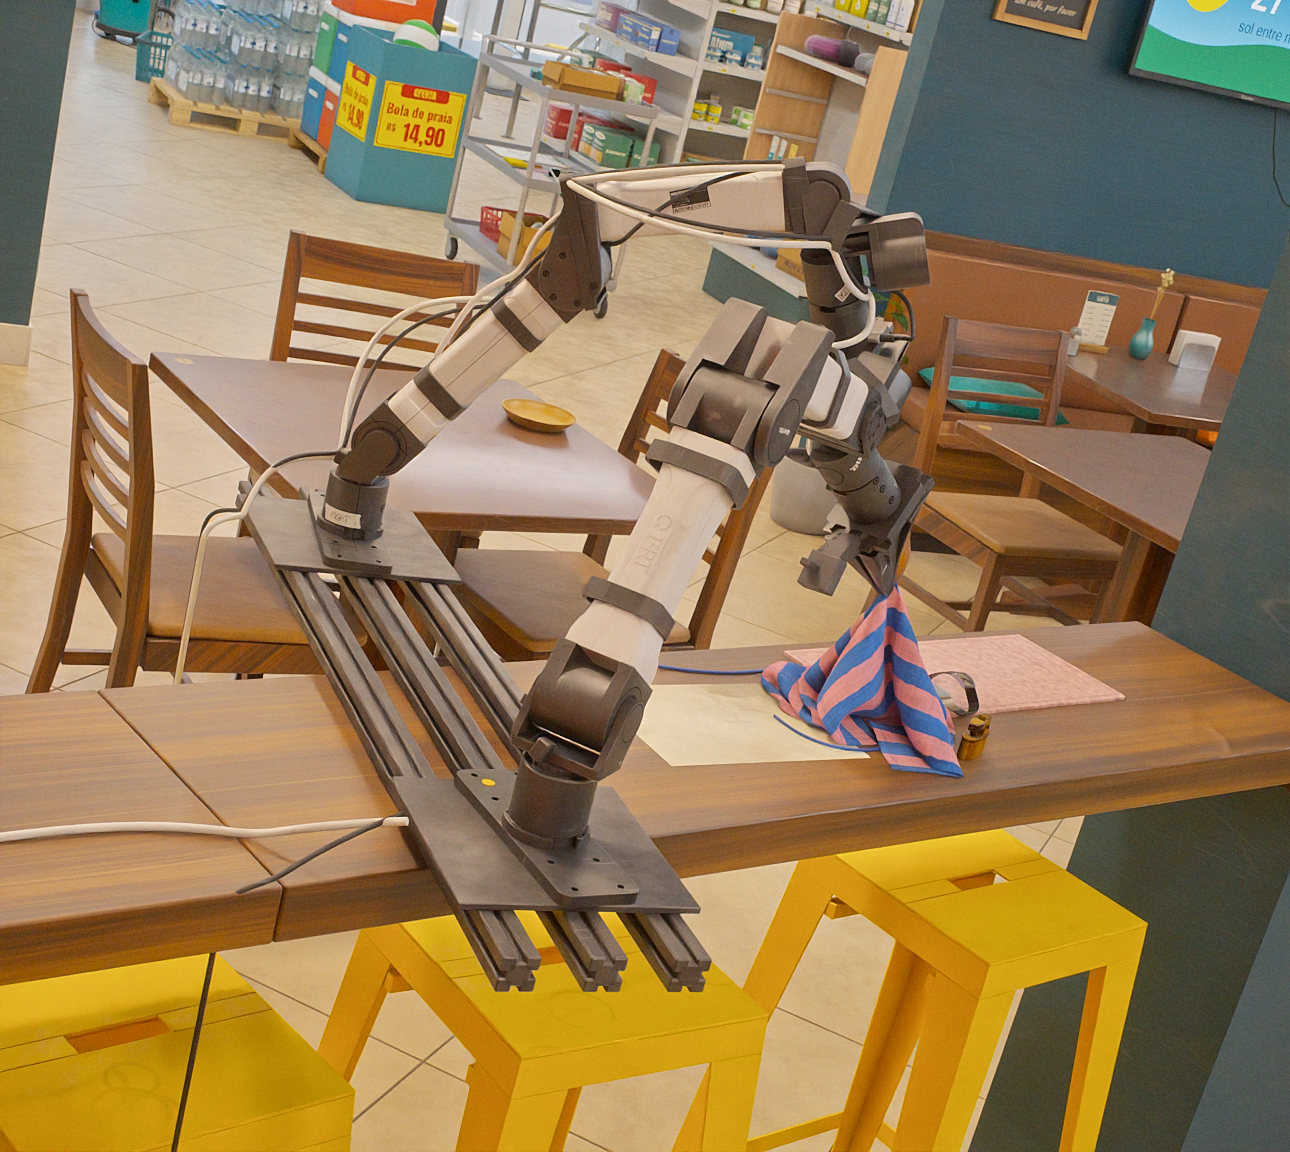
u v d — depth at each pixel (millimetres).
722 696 2101
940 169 6405
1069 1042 2802
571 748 1612
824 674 2114
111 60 11851
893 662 2082
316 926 1575
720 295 9445
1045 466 4652
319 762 1746
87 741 1682
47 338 6393
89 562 3709
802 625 5562
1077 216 6674
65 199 8246
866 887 2432
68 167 8830
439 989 2018
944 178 6424
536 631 3770
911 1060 3577
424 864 1623
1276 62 6639
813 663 2243
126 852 1532
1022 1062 2867
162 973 1893
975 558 5144
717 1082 2073
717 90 11198
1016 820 2090
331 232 8863
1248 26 6542
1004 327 5387
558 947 1543
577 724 1580
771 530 6310
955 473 6341
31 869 1478
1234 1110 2716
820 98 9437
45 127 5835
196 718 1769
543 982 2037
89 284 7113
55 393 5904
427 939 2061
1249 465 2559
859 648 2055
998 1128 2904
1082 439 5006
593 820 1682
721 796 1874
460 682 1976
